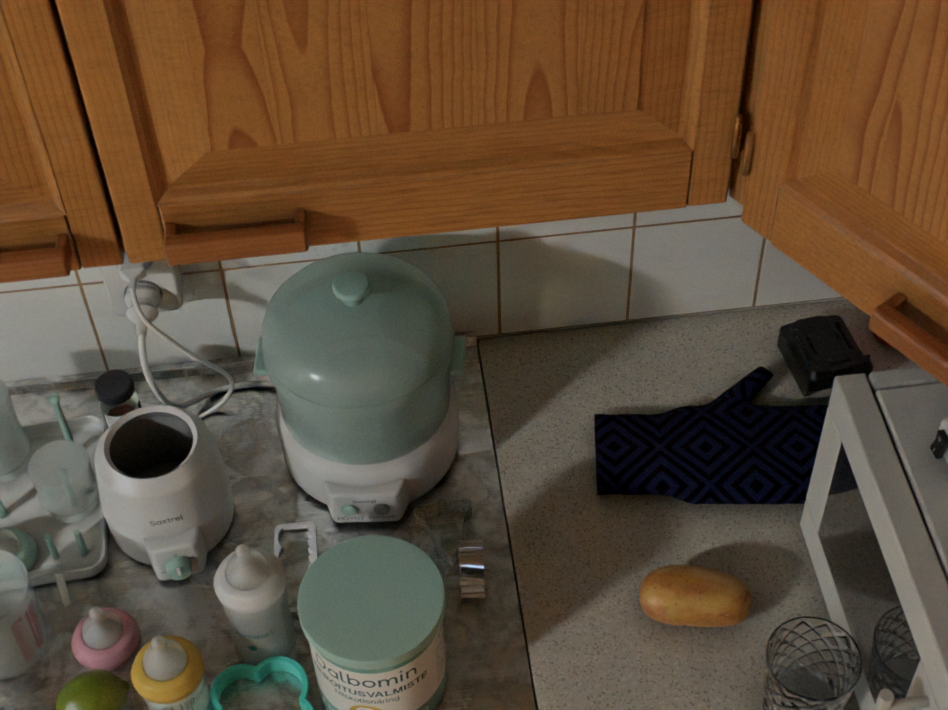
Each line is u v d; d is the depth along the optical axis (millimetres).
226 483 1552
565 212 1216
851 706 1427
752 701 1434
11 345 1681
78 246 1182
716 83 1136
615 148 1180
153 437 1577
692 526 1573
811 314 1773
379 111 1117
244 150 1133
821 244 1145
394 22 1059
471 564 1491
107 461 1485
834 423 1391
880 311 1084
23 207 1153
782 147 1127
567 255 1680
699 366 1723
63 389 1727
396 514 1567
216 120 1106
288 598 1528
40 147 1108
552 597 1519
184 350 1558
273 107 1103
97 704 1397
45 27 1028
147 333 1693
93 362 1718
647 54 1111
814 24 1039
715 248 1700
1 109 1083
